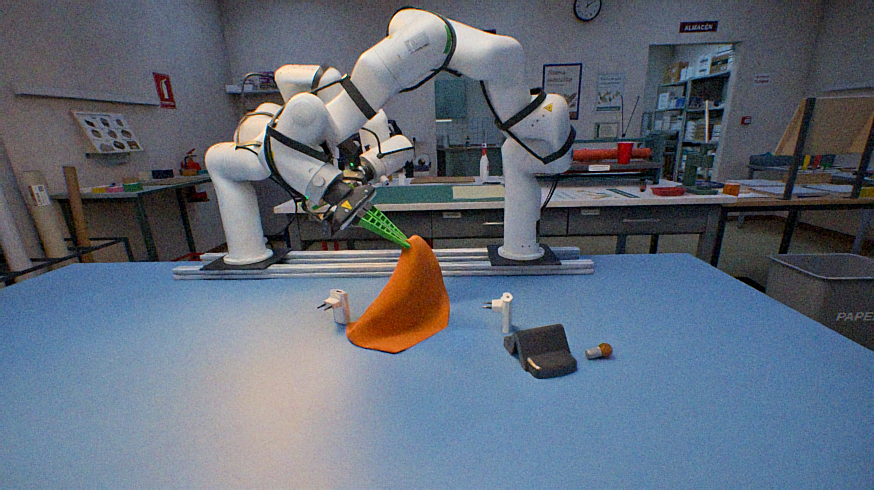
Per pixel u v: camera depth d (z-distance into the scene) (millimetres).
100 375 640
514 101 837
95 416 545
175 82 3763
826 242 4085
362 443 484
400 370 629
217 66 4437
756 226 4785
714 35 4444
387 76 671
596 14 4374
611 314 794
